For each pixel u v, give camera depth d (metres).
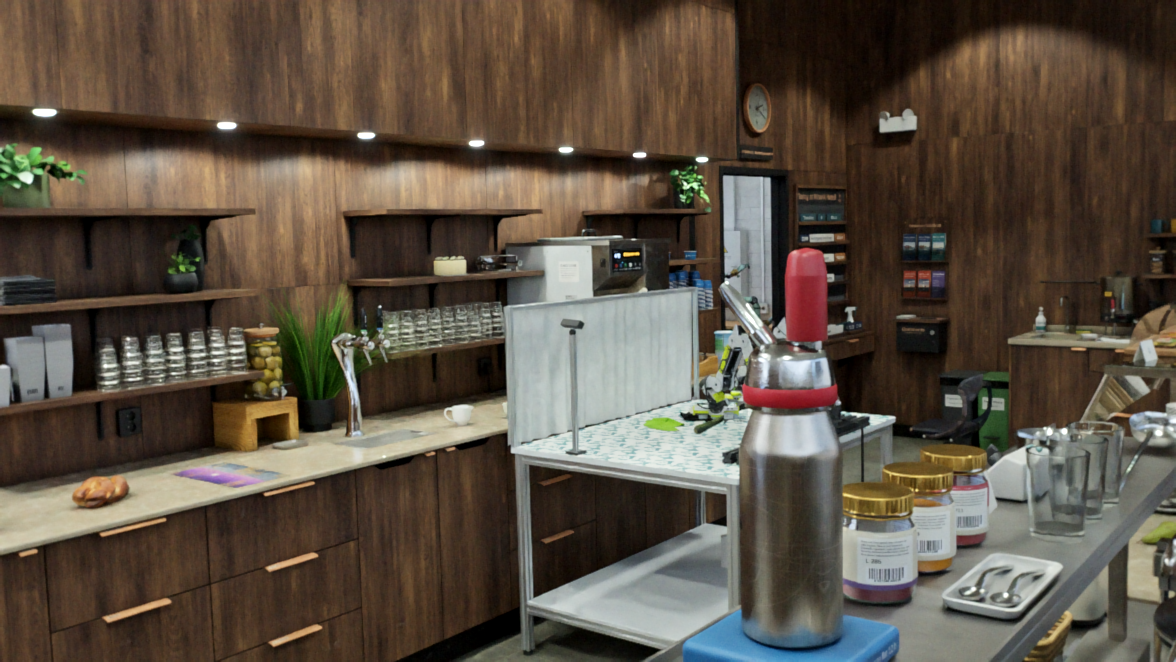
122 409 3.874
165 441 4.030
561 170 5.831
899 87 8.392
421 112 4.516
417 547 4.068
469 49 4.730
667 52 5.964
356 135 4.420
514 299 5.458
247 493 3.439
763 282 9.266
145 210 3.635
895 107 8.426
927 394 8.467
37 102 3.264
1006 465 1.316
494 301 5.442
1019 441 1.475
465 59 4.712
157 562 3.223
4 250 3.548
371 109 4.301
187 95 3.659
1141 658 1.626
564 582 4.787
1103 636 1.703
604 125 5.527
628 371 4.938
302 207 4.488
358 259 4.735
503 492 4.444
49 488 3.523
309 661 3.684
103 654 3.098
